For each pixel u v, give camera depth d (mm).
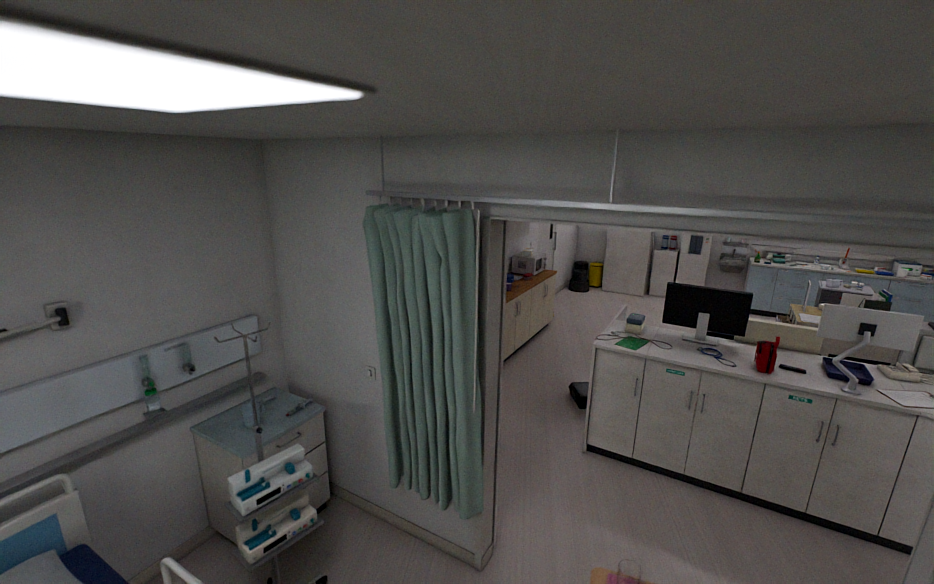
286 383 3408
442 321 2267
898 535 2948
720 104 980
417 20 424
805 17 402
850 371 3236
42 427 2110
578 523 3203
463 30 455
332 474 3407
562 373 5491
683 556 2943
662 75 671
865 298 4846
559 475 3693
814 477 3117
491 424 2602
